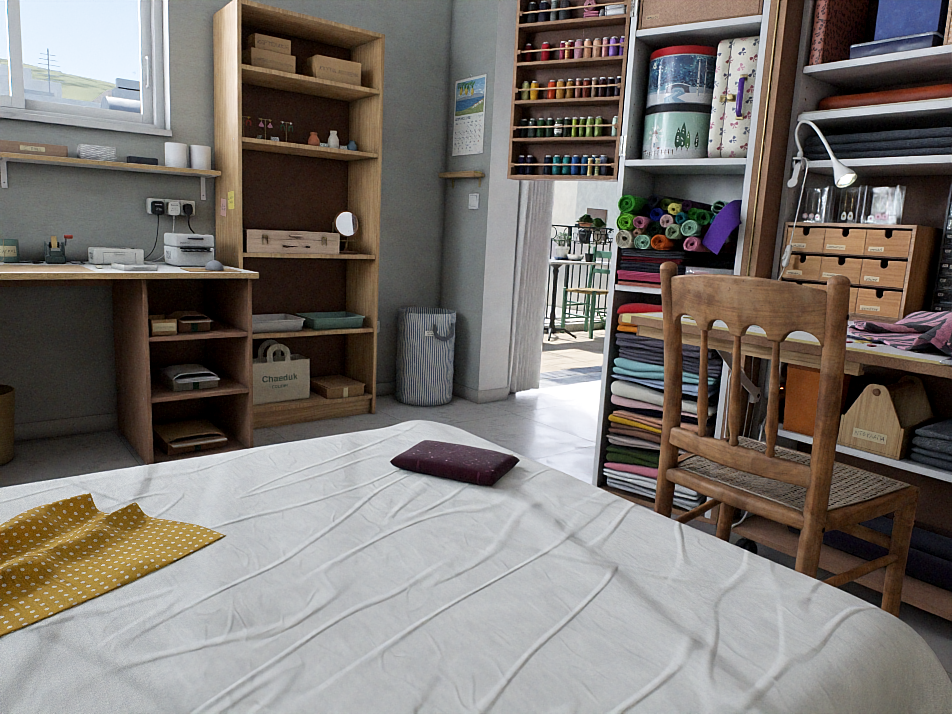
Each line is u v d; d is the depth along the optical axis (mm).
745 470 1220
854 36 1890
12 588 768
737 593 850
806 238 1856
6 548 856
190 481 1131
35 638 689
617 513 1072
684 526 1036
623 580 874
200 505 1038
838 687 684
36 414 2756
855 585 1885
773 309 1112
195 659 672
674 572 900
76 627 712
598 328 7045
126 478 1123
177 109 2889
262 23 2936
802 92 1847
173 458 2578
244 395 2735
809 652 728
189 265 2706
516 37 2176
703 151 2008
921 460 1692
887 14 1661
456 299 3805
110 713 590
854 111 1733
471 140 3591
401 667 678
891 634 778
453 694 641
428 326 3514
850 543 1829
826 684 683
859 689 695
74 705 597
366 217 3302
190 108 2920
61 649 674
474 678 666
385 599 802
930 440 1675
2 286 2567
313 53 3198
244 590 805
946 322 1115
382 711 613
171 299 2985
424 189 3736
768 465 1187
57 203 2675
